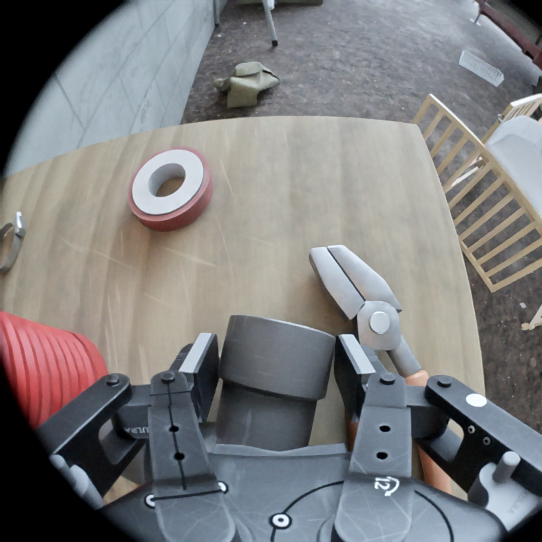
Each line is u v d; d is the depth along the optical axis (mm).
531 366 1038
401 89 1497
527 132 862
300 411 104
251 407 99
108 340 135
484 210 1266
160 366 137
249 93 1213
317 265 152
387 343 144
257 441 94
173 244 159
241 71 1215
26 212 149
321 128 201
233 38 1534
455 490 130
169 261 156
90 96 440
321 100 1359
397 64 1610
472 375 156
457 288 173
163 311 146
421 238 181
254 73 1250
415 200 190
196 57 1299
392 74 1548
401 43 1761
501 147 843
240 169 181
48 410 70
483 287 1127
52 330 101
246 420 97
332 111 1338
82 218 156
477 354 161
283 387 99
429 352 158
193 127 189
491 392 982
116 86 551
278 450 95
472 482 57
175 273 154
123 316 141
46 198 156
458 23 2338
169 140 183
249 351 104
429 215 188
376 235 177
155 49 736
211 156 182
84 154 172
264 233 169
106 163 172
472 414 65
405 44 1765
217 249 162
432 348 159
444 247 182
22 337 69
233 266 160
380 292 151
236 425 97
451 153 974
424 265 175
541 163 872
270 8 1270
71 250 148
